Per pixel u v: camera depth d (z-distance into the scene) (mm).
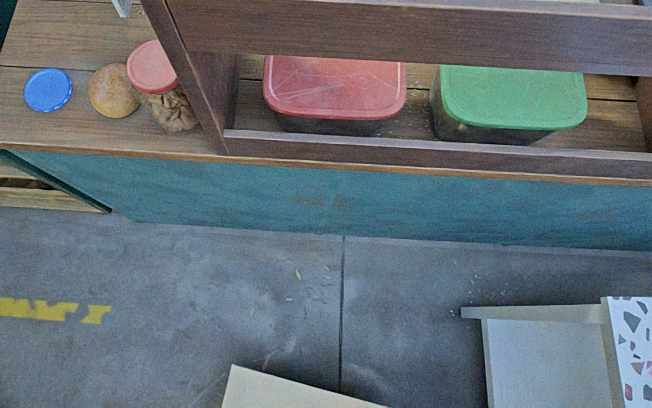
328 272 1497
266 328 1436
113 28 844
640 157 658
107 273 1497
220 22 400
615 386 704
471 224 1215
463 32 390
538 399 1162
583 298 1462
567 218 1082
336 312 1453
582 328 1222
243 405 1094
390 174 828
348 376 1386
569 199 917
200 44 438
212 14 389
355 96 658
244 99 792
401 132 769
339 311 1454
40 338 1426
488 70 673
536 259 1507
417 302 1462
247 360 1404
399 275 1492
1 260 1512
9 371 1392
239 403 1095
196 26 408
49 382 1381
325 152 707
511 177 761
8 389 1374
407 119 777
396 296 1469
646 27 366
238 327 1438
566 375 1181
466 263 1505
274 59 680
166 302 1465
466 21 375
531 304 1457
